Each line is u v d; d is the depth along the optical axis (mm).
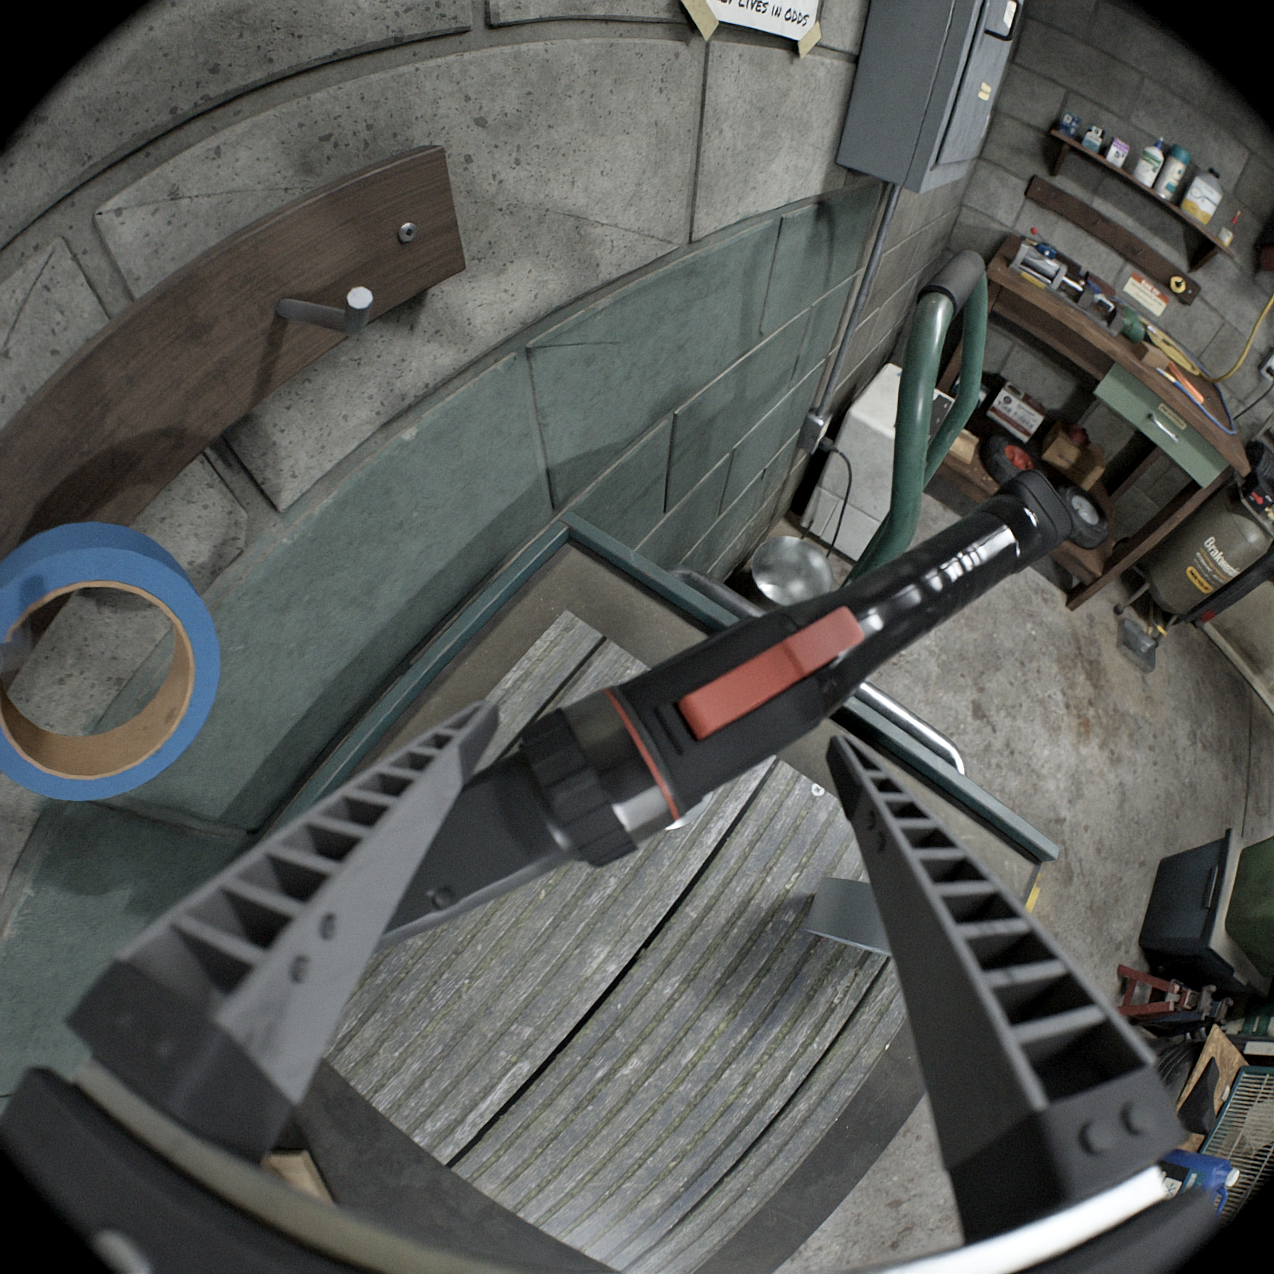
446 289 237
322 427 230
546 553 385
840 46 285
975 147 468
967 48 240
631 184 280
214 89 71
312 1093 220
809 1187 209
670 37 193
